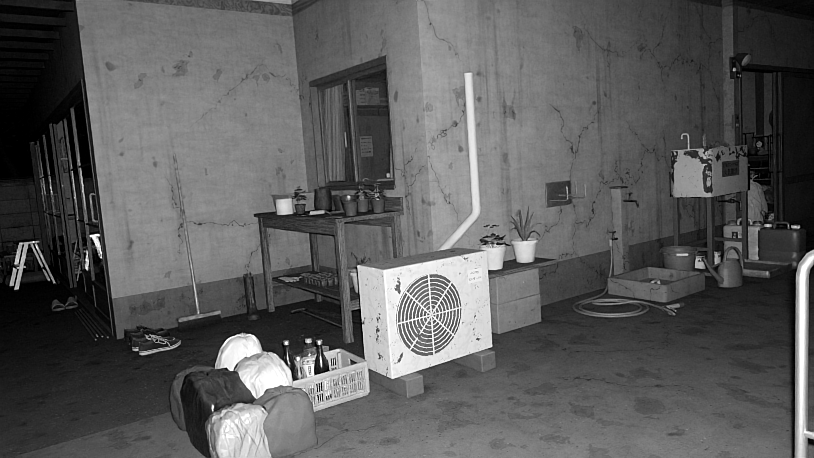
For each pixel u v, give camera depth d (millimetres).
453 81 3820
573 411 2555
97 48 4141
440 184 3790
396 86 3901
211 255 4662
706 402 2552
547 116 4355
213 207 4657
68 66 4672
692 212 5583
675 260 4798
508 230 4165
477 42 3927
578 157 4579
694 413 2455
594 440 2285
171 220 4476
